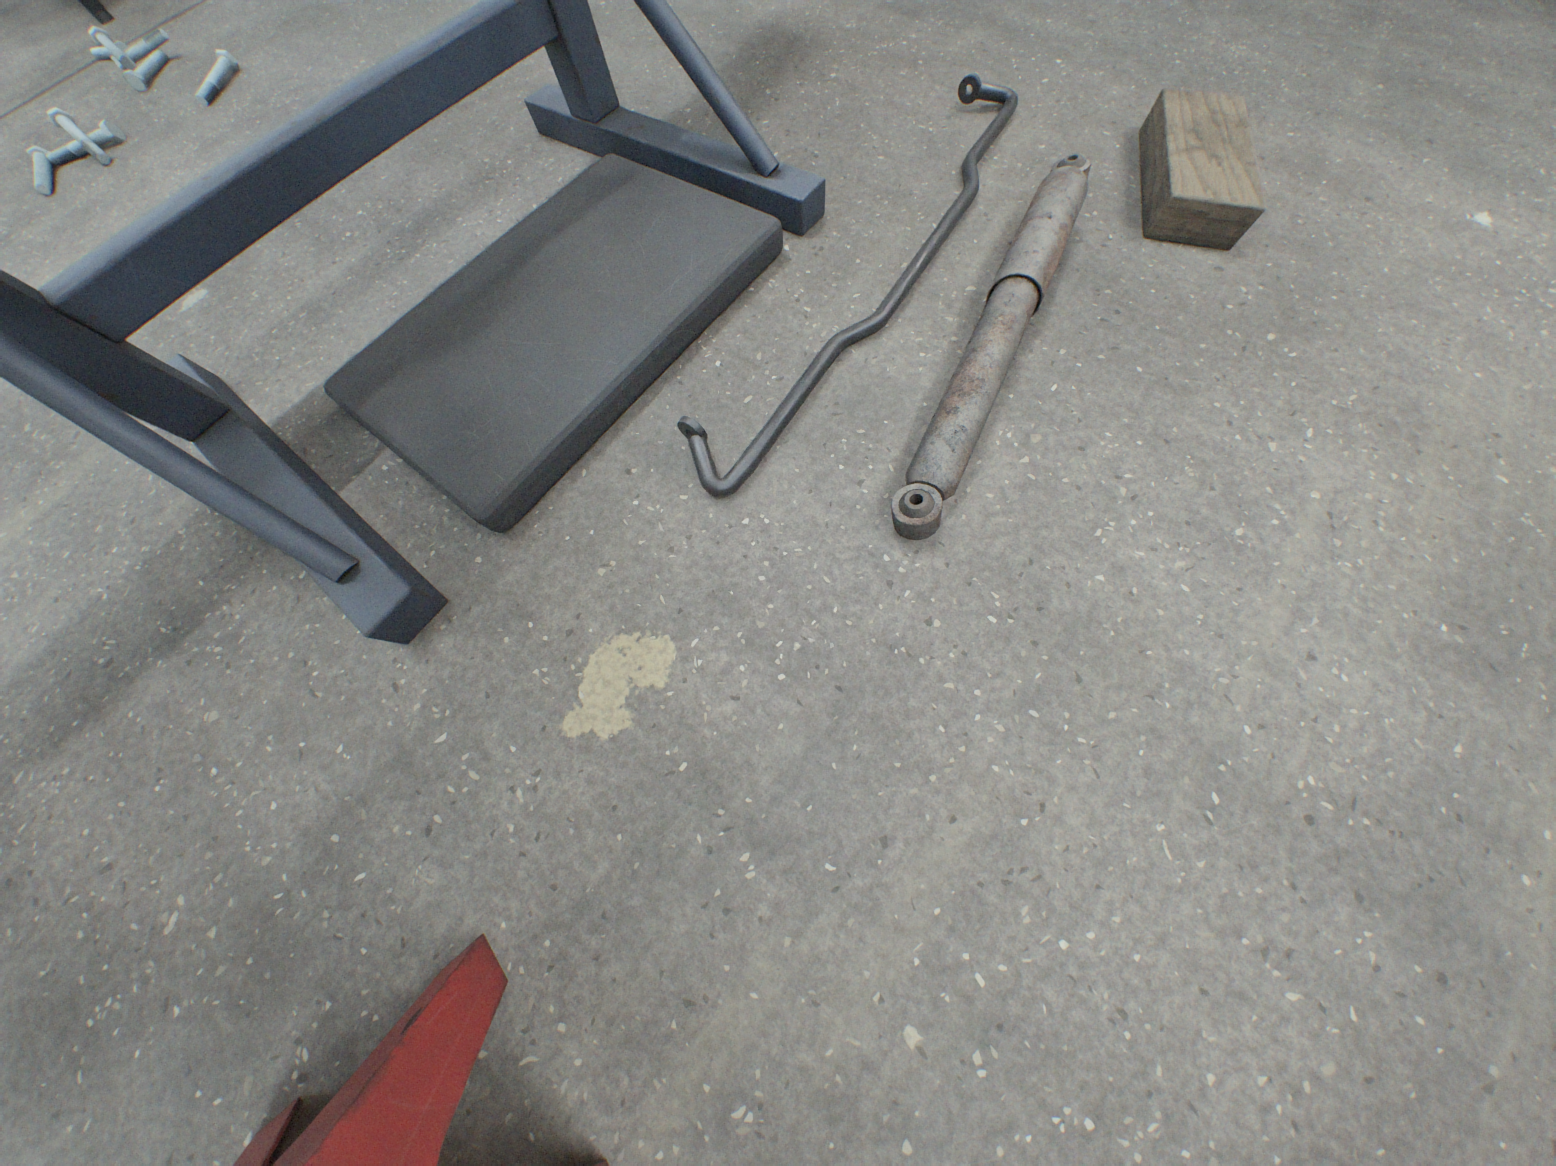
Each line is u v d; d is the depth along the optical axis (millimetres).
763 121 582
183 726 345
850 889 278
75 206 664
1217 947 252
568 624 353
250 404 467
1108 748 295
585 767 315
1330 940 248
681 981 267
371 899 293
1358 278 422
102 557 411
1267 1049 233
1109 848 275
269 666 358
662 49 675
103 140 717
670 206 467
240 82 770
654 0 396
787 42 655
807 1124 238
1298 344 399
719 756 311
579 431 383
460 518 395
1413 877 254
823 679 325
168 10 969
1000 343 365
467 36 405
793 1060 249
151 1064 265
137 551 410
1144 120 532
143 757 338
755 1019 257
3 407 504
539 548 379
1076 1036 243
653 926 278
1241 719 294
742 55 650
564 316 419
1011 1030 247
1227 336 407
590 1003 265
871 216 498
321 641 363
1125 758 292
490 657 348
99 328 324
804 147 554
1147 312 423
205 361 499
